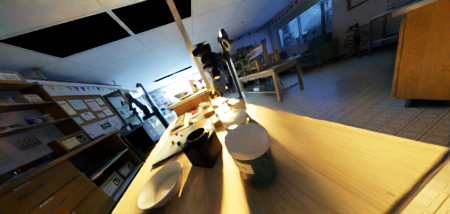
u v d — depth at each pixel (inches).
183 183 9.82
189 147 9.93
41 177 31.25
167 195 8.08
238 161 6.28
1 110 40.60
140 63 109.18
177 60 149.57
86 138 47.61
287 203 5.56
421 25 26.55
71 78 82.63
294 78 114.63
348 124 37.15
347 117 40.00
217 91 82.36
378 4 82.00
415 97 31.72
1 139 39.50
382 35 85.29
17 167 39.45
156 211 8.34
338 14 101.88
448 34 24.47
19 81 45.65
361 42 97.35
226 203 6.77
